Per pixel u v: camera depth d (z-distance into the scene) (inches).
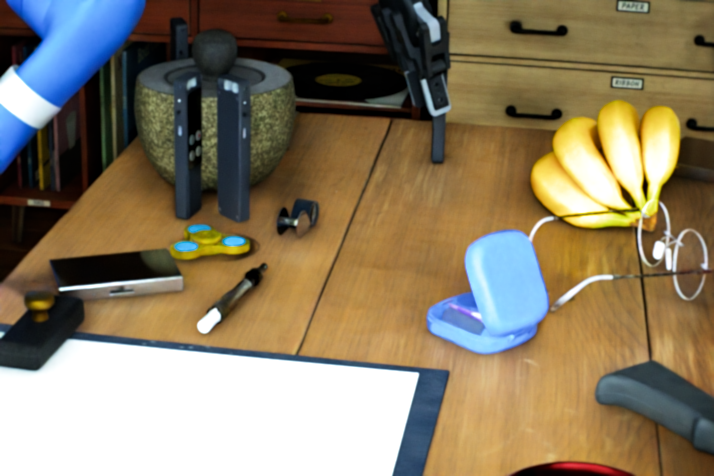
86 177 120.98
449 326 41.00
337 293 44.29
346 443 35.38
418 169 55.45
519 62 110.85
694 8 107.48
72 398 37.10
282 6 112.55
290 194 52.46
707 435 33.47
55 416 36.16
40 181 122.89
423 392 38.09
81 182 125.23
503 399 38.07
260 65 54.14
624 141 49.42
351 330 41.85
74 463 34.03
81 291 43.02
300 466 34.28
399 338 41.43
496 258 40.16
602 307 43.78
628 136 49.58
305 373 38.86
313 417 36.58
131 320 42.05
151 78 52.13
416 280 45.39
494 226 49.97
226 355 39.74
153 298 43.57
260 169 51.87
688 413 34.04
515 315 40.20
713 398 34.57
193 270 45.67
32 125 47.52
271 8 112.73
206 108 50.00
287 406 37.09
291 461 34.49
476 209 51.50
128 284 43.43
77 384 37.84
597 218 49.54
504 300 40.04
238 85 47.87
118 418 36.19
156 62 127.58
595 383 39.04
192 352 39.85
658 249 45.82
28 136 47.98
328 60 129.32
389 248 47.83
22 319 39.62
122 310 42.69
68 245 47.34
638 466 34.89
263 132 50.97
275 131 51.42
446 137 59.35
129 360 39.27
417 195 52.71
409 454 35.03
